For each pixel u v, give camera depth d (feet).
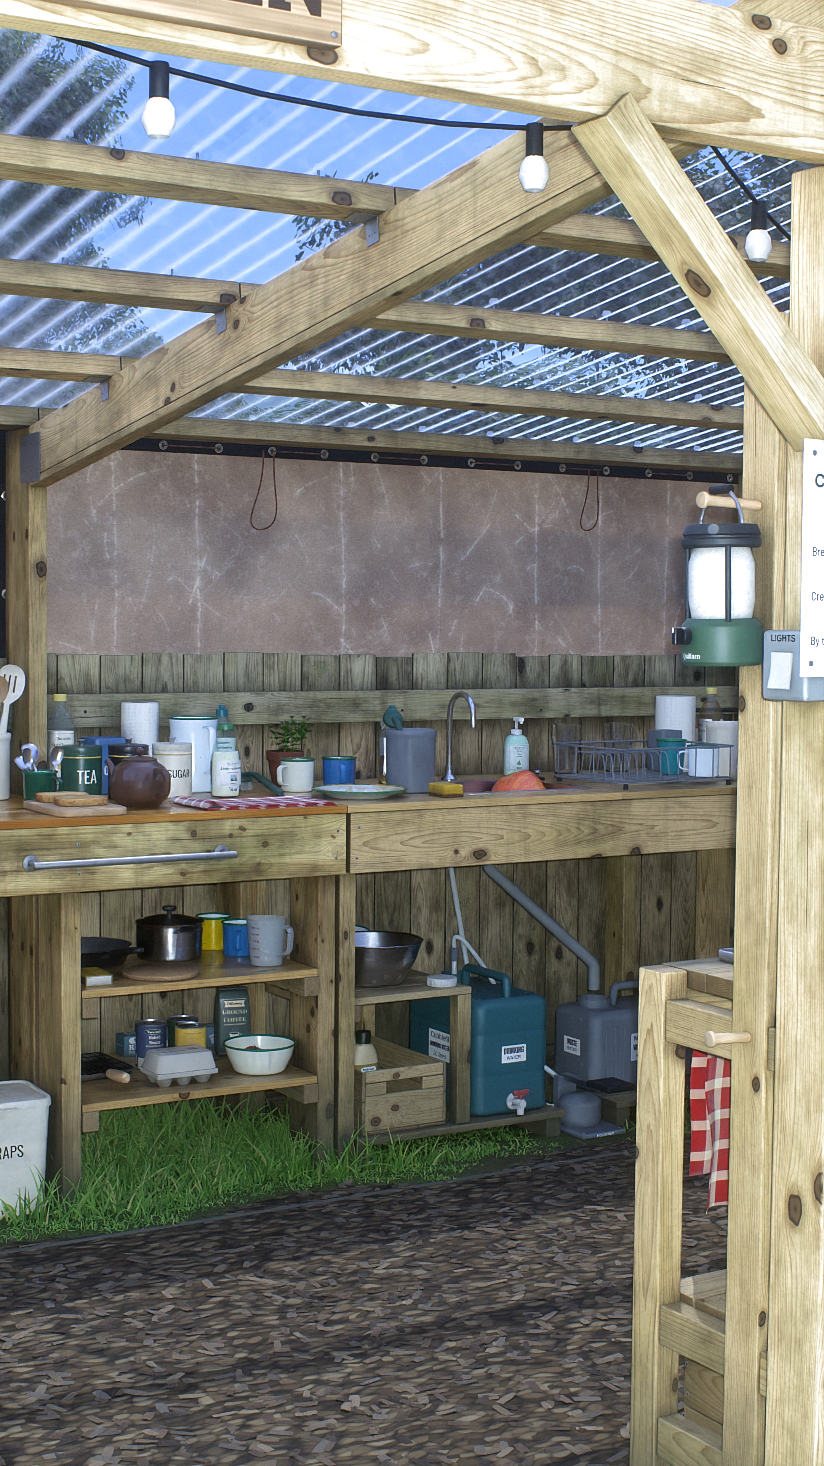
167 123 8.284
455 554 18.607
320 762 17.855
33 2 5.962
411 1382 11.453
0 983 16.404
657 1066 9.432
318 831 15.388
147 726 16.443
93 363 14.246
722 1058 9.953
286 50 6.410
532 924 19.159
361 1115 16.042
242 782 16.671
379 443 17.429
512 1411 11.040
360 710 17.881
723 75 7.346
